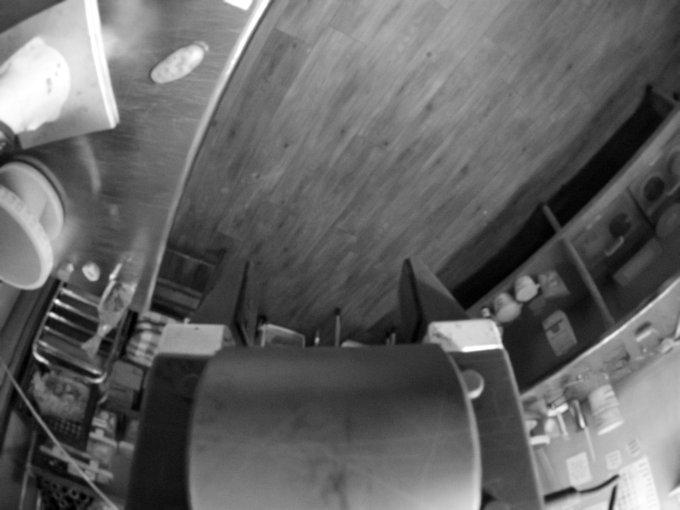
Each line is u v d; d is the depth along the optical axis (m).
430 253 2.134
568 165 1.700
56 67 0.447
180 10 0.461
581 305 2.175
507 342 2.351
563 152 1.645
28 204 0.630
